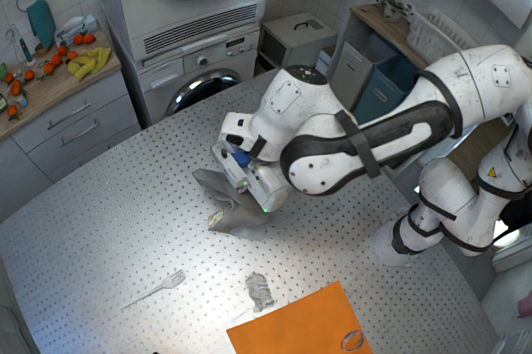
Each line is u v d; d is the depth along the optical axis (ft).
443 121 1.019
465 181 1.757
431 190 1.870
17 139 3.174
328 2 6.396
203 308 2.400
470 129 4.974
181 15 3.053
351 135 1.185
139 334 2.212
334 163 1.263
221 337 2.300
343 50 5.624
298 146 1.315
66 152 4.147
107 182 2.825
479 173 1.526
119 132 4.719
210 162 3.043
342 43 5.592
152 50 3.246
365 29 5.591
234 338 2.298
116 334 2.173
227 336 2.310
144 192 2.818
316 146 1.271
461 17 3.780
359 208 2.987
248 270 2.598
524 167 1.170
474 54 0.946
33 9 2.732
